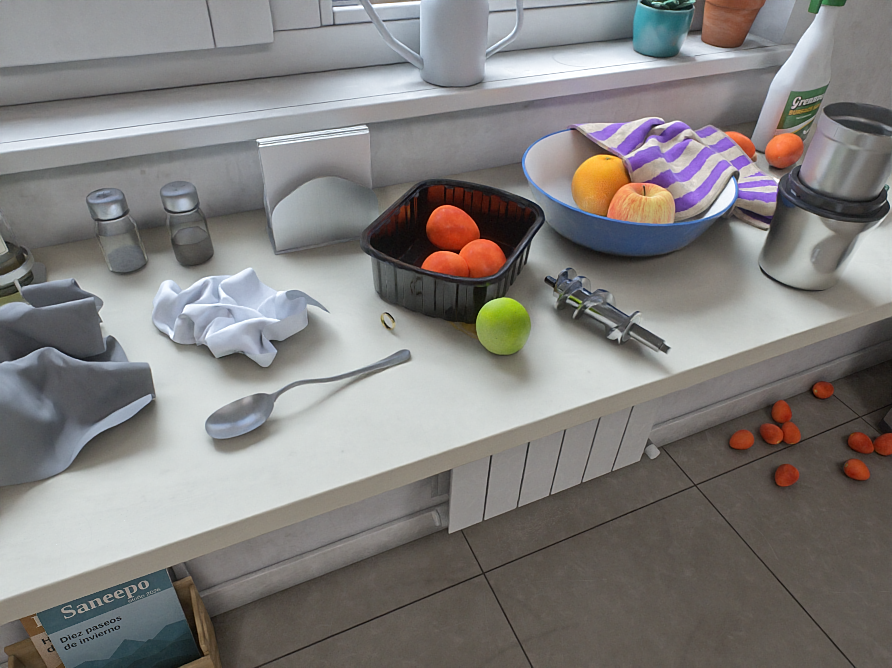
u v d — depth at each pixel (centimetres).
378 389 57.6
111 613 109.9
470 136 87.7
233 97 76.3
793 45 100.8
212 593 125.7
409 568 140.5
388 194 85.0
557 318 66.3
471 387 58.2
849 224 64.2
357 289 68.8
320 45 81.8
